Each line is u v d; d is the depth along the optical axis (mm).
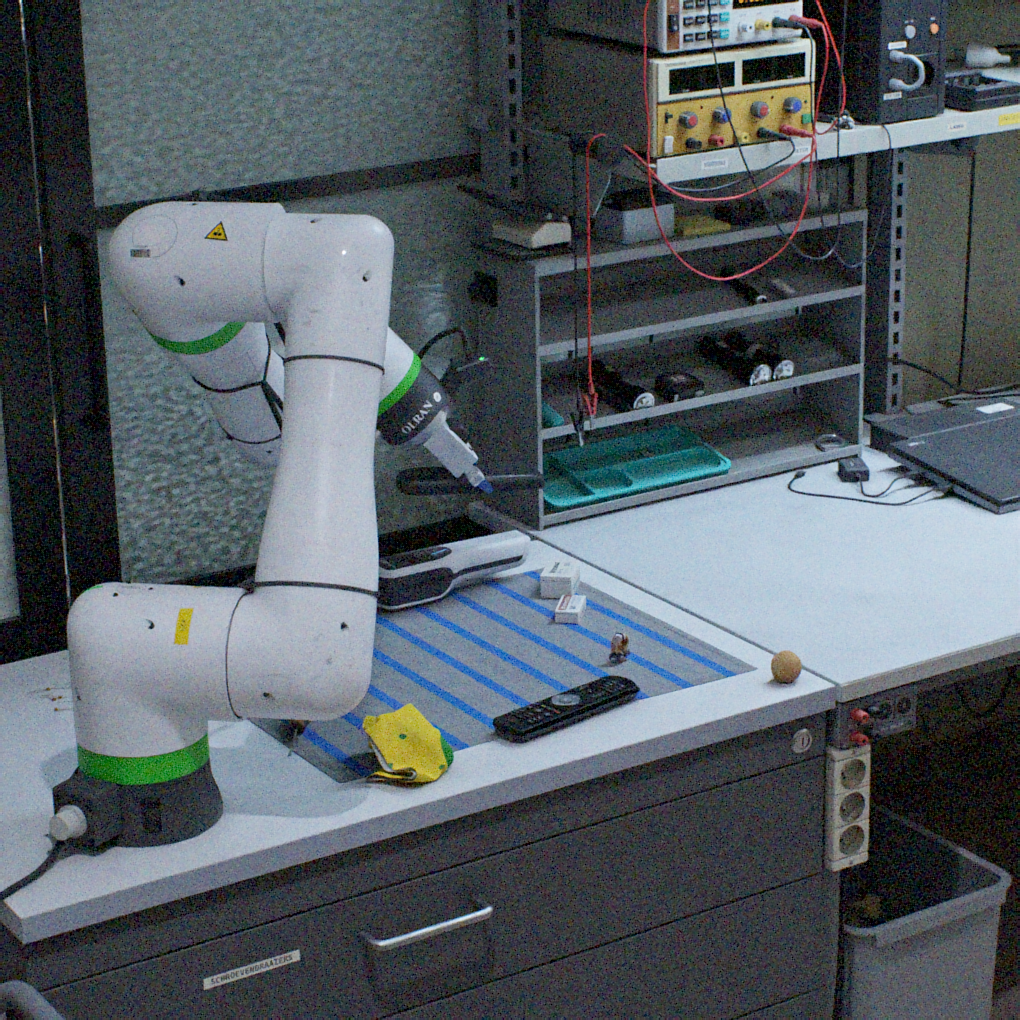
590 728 2938
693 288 3728
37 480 3384
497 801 2815
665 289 3716
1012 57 3954
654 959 3015
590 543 3525
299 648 2597
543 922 2910
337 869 2738
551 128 3545
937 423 3883
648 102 3343
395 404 3166
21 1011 2067
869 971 3263
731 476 3731
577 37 3500
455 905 2836
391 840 2766
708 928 3049
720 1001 3090
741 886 3060
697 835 3001
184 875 2623
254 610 2626
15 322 3310
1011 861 4203
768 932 3103
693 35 3322
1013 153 4227
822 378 3778
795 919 3122
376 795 2782
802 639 3180
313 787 2805
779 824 3067
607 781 2907
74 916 2566
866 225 3748
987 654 3166
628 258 3534
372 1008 2811
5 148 3243
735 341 3804
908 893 3537
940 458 3729
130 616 2631
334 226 2682
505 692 3039
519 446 3575
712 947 3060
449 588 3315
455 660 3136
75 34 3254
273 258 2678
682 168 3357
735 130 3407
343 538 2622
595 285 3688
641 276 3727
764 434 3869
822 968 3219
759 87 3408
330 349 2653
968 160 4179
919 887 3515
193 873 2628
